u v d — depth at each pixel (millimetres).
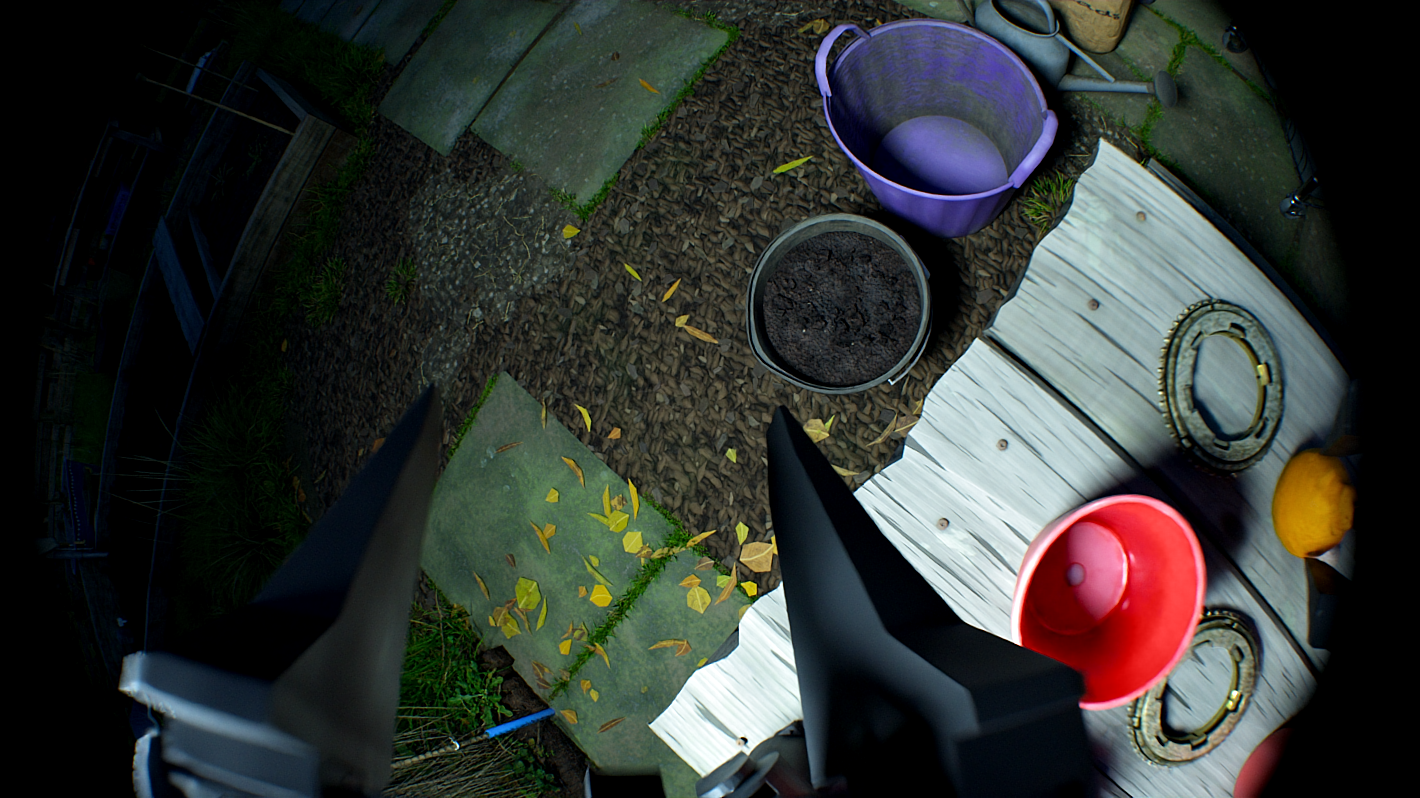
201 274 1948
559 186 1479
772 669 384
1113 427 314
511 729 1225
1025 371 341
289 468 1858
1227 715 242
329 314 1806
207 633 60
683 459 1303
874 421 1164
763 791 283
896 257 963
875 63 984
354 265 1787
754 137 1295
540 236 1487
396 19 1920
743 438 1259
